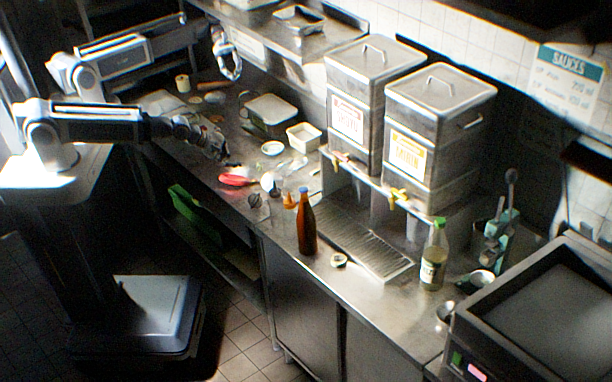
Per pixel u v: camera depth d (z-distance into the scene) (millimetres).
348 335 2153
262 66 2645
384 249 2056
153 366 2695
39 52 2967
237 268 2890
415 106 1649
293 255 2080
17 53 1818
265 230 2169
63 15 2941
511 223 1731
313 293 2138
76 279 2421
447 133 1660
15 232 3470
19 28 2856
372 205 2057
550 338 1557
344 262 2027
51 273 2390
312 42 1991
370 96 1784
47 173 1874
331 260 2030
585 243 1699
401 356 1922
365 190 2306
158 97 2726
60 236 2261
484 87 1700
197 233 3063
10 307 3087
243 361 2824
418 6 1815
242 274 2863
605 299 1640
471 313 1595
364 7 1992
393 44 1885
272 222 2197
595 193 1676
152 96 2732
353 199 2272
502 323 1594
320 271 2026
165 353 2622
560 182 1749
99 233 3446
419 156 1750
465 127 1663
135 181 3543
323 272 2022
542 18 1268
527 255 1968
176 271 3228
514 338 1560
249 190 2323
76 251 2350
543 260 1693
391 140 1811
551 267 1764
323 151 2113
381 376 2118
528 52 1608
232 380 2755
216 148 2052
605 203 1668
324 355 2369
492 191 1979
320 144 2515
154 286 2777
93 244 2501
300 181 2353
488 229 1776
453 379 1726
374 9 1962
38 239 2249
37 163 1894
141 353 2626
